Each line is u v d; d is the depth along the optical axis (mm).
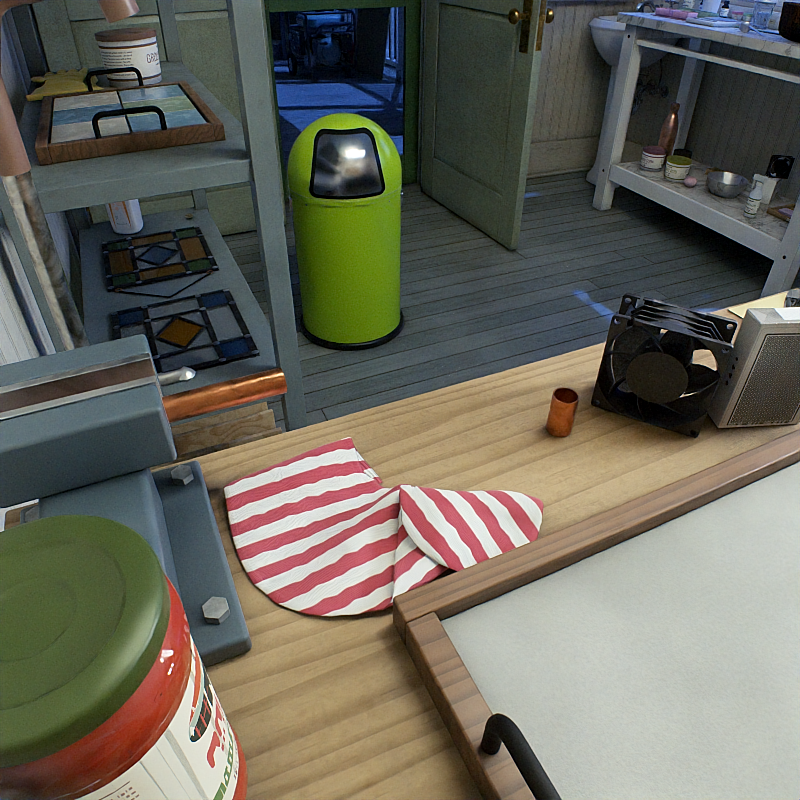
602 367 448
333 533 356
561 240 2789
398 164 1804
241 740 269
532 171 3471
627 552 340
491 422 446
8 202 705
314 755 265
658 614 309
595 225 2938
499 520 357
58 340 828
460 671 272
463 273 2508
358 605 321
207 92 1147
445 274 2499
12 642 151
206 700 195
